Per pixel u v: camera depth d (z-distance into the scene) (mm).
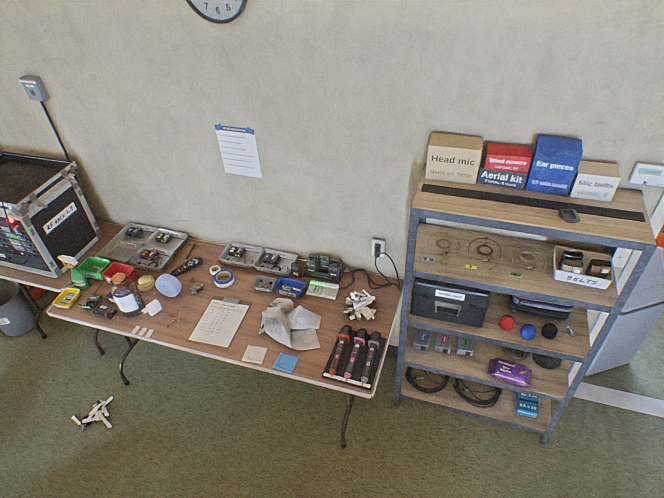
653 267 2555
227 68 2106
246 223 2730
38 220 2539
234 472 2591
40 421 2865
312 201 2467
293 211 2555
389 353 3129
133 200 2902
